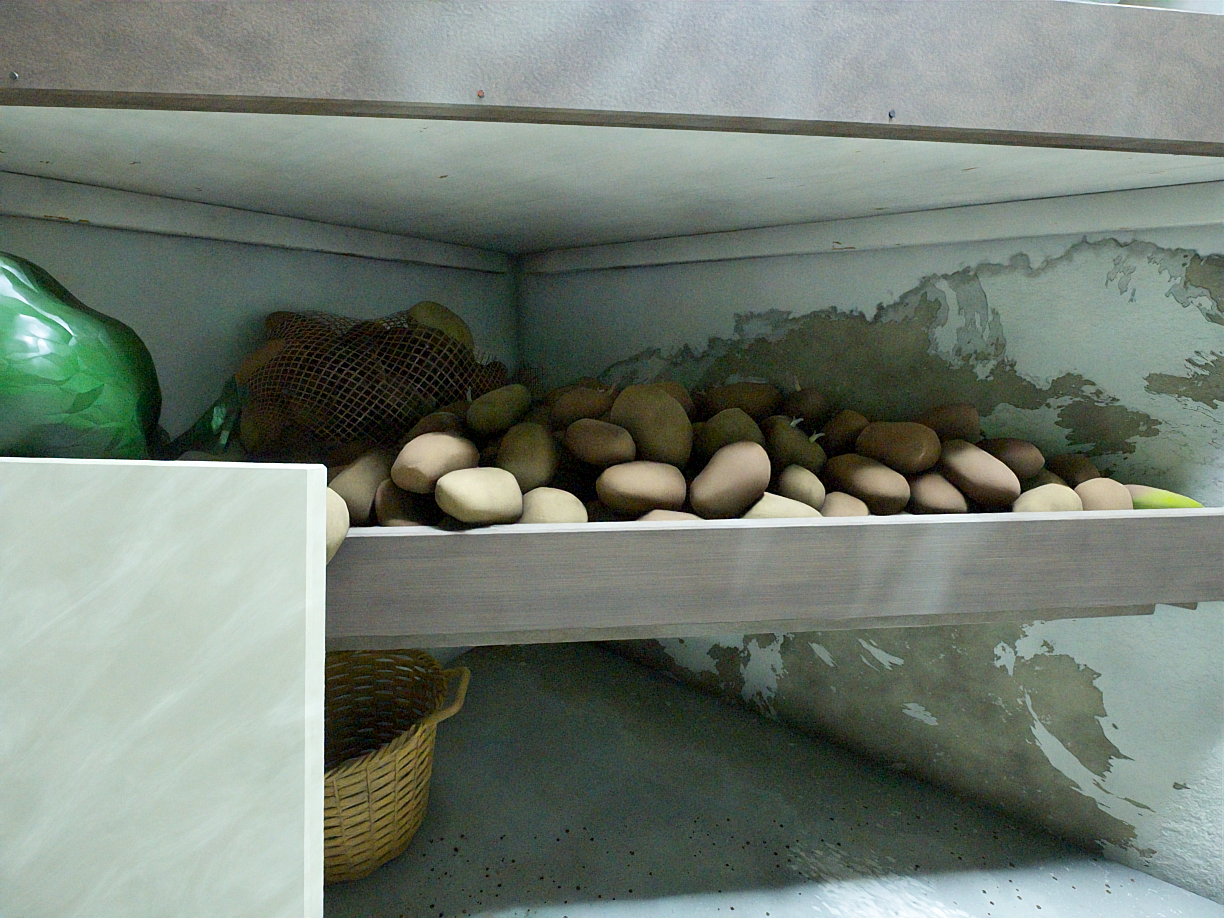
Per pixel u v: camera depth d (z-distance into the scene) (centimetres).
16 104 37.9
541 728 93.8
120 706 36.6
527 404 64.5
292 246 75.6
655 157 48.8
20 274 40.1
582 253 99.3
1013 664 73.0
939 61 40.9
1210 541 52.3
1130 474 62.7
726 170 52.5
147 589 36.4
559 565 46.9
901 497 54.0
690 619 49.2
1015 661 72.8
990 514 50.9
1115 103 42.8
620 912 63.8
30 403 38.5
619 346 101.3
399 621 46.7
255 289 74.8
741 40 39.4
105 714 36.7
